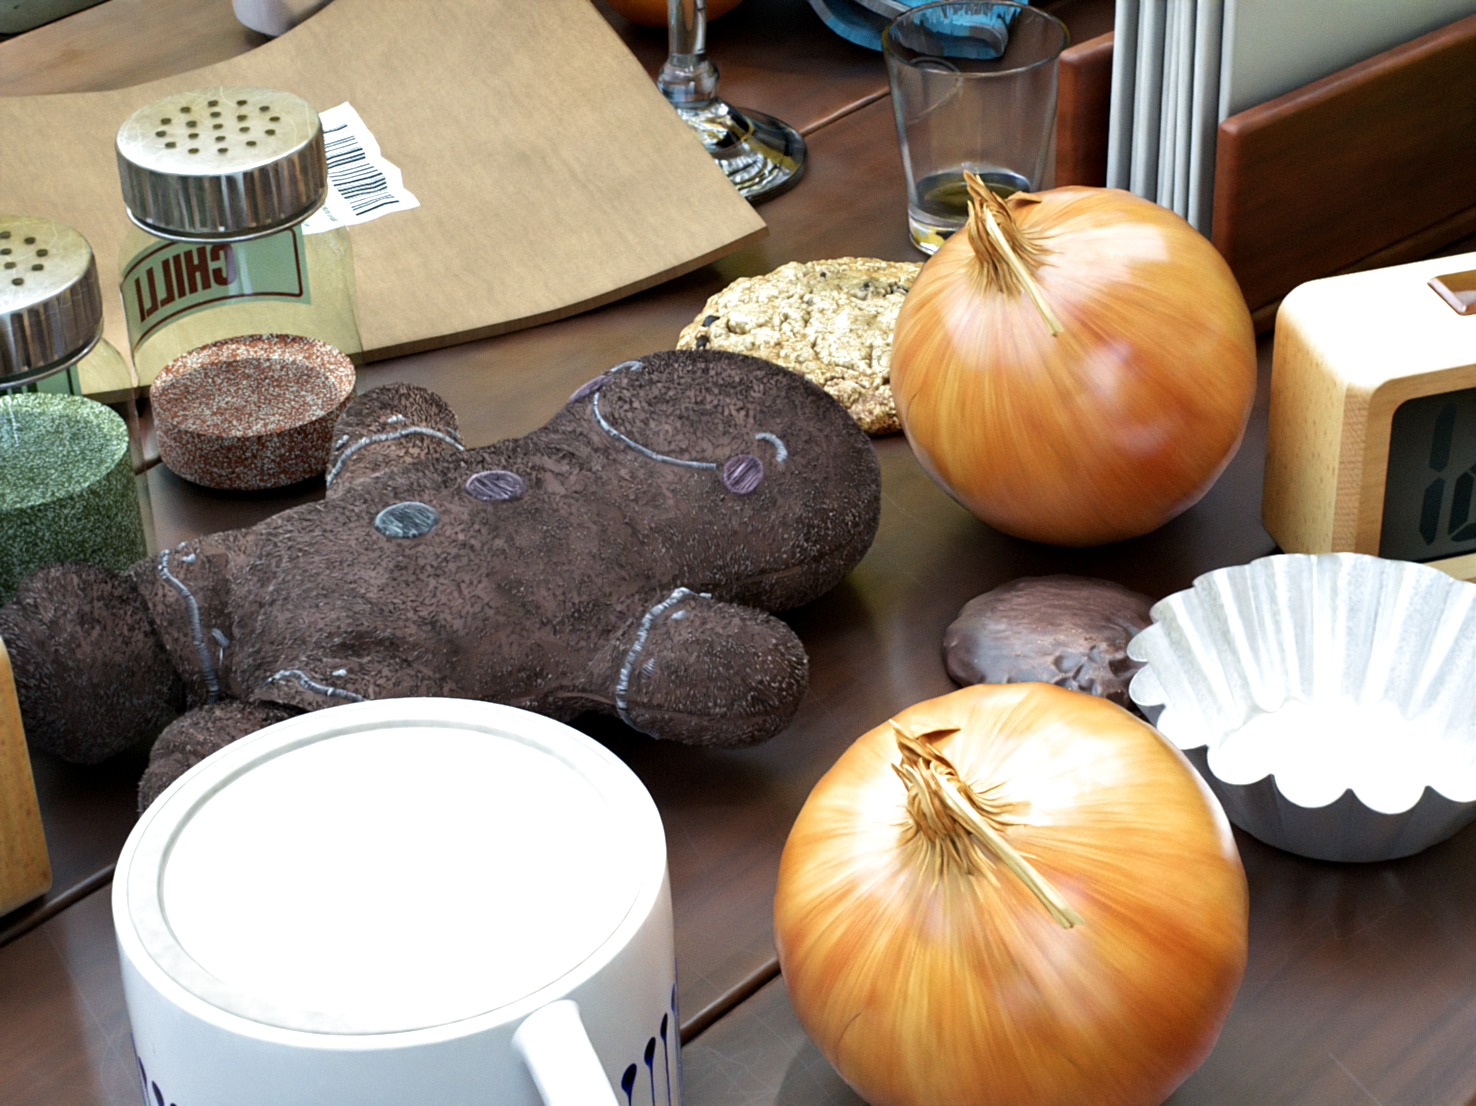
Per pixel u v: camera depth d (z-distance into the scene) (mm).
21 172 971
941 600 778
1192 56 852
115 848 704
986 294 747
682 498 738
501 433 853
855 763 591
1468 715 715
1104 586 763
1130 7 868
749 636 697
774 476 744
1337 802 655
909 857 566
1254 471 825
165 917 566
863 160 989
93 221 947
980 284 748
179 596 712
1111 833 565
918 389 762
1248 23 843
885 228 949
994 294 745
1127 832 566
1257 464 828
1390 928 668
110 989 663
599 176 952
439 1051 535
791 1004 596
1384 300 746
